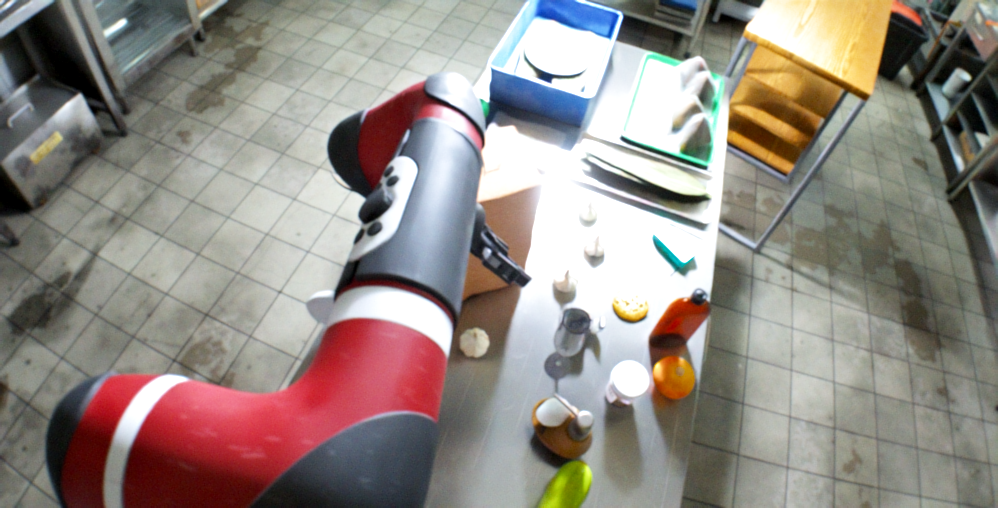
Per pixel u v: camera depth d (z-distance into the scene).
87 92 2.368
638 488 0.960
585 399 1.068
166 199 2.071
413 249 0.379
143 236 1.933
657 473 0.985
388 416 0.288
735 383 1.998
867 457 1.848
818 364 2.108
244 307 1.843
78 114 1.975
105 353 1.592
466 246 0.430
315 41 2.943
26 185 1.785
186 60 2.657
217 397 0.278
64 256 1.783
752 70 2.653
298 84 2.685
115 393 0.255
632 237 1.377
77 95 1.945
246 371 1.689
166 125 2.336
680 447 1.028
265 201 2.173
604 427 1.034
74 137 1.983
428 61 2.989
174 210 2.046
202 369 1.654
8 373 1.432
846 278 2.450
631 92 1.786
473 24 3.309
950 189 3.010
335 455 0.259
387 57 2.953
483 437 0.980
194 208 2.074
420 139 0.472
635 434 1.034
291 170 2.310
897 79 3.870
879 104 3.566
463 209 0.442
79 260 1.791
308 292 1.942
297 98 2.616
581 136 1.580
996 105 3.019
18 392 1.404
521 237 1.082
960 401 2.065
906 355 2.198
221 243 1.997
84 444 0.228
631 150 1.579
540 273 1.257
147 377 0.279
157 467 0.232
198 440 0.247
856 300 2.369
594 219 1.396
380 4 3.294
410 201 0.412
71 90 1.969
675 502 0.950
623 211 1.431
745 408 1.932
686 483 1.709
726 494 1.699
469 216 0.450
